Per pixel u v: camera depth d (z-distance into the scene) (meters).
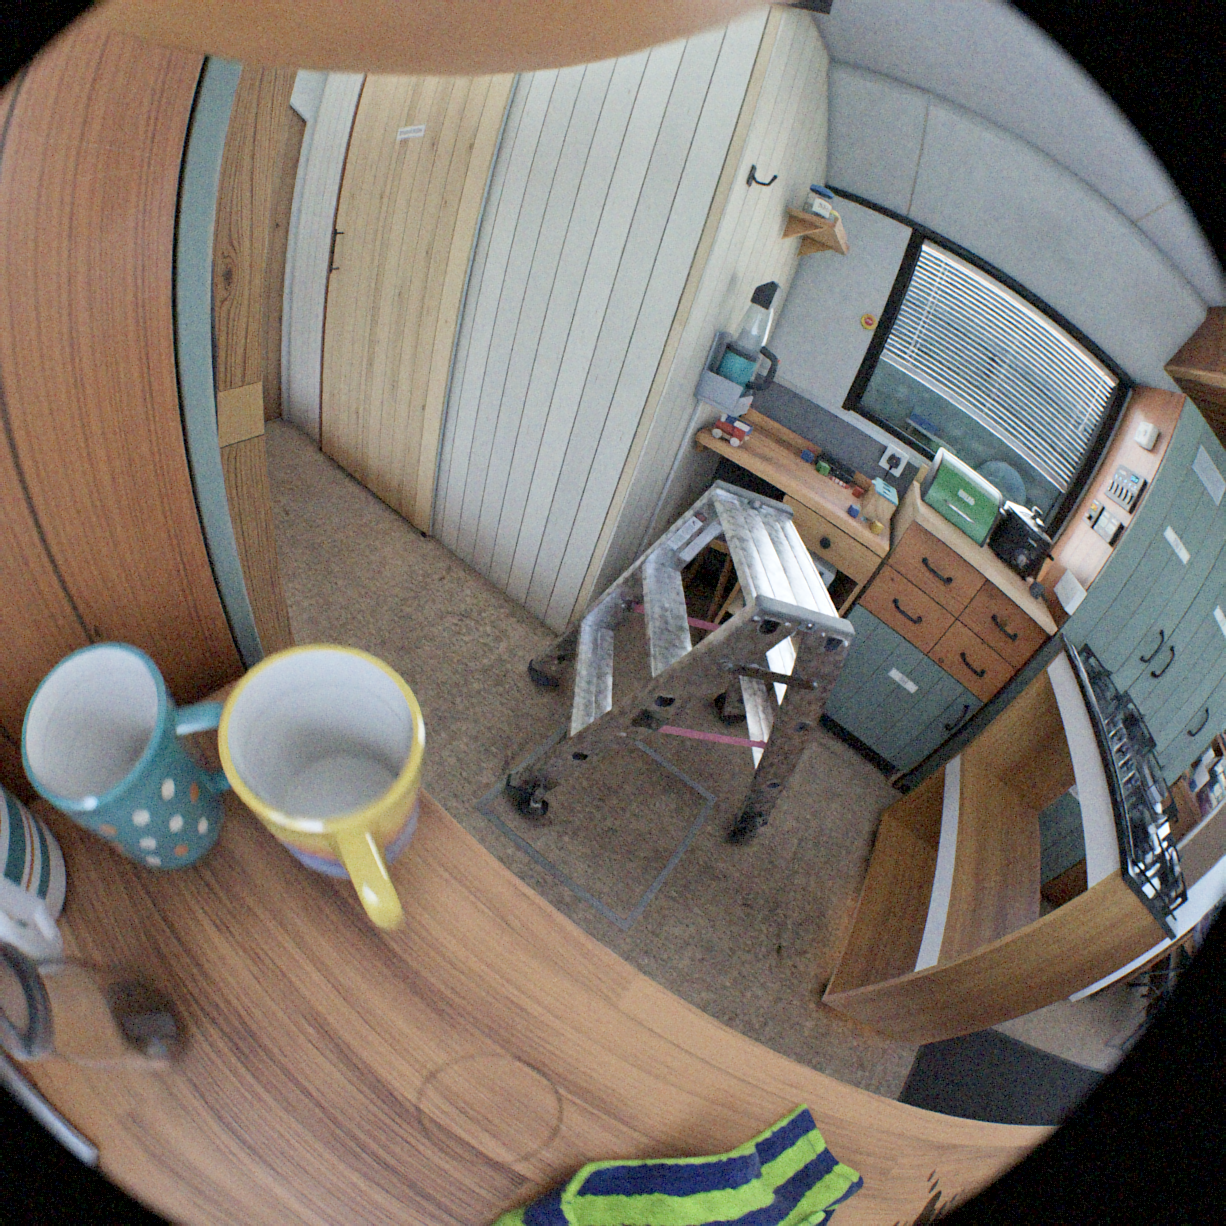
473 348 1.351
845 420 1.418
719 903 1.010
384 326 1.522
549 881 0.997
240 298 0.416
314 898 0.180
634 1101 0.128
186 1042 0.095
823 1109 0.113
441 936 0.184
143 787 0.121
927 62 0.324
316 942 0.163
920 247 0.957
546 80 0.770
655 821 1.175
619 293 0.999
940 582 1.066
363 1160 0.080
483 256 1.175
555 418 1.278
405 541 1.812
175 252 0.120
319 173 1.432
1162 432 0.422
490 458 1.504
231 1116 0.074
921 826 1.121
